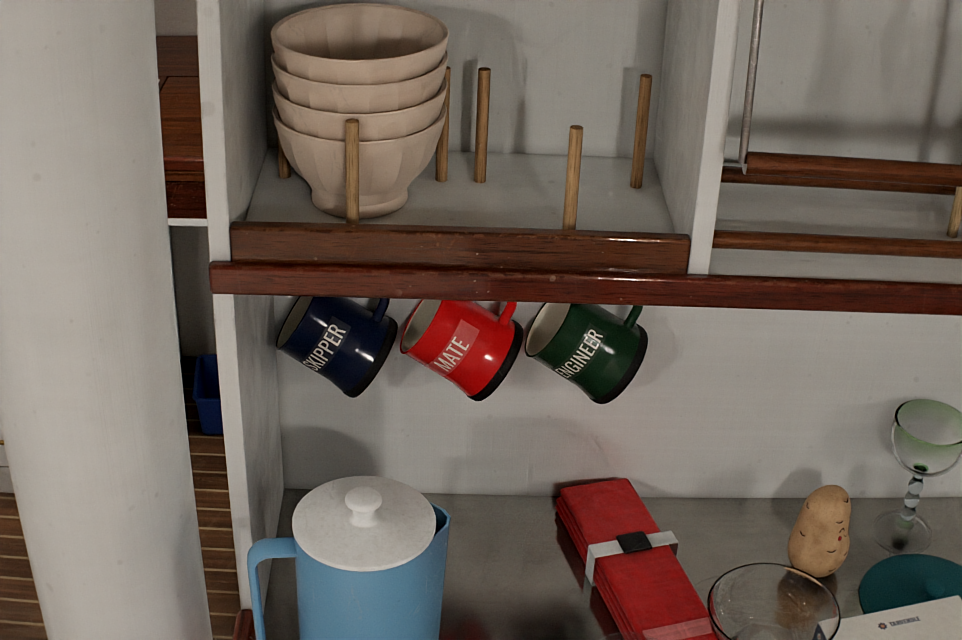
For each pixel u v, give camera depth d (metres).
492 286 1.084
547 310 1.371
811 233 1.170
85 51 0.913
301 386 1.428
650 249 1.076
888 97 1.255
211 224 1.065
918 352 1.412
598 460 1.483
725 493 1.511
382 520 1.119
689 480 1.500
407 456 1.478
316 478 1.494
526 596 1.366
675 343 1.403
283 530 1.439
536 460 1.483
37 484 1.108
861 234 1.173
